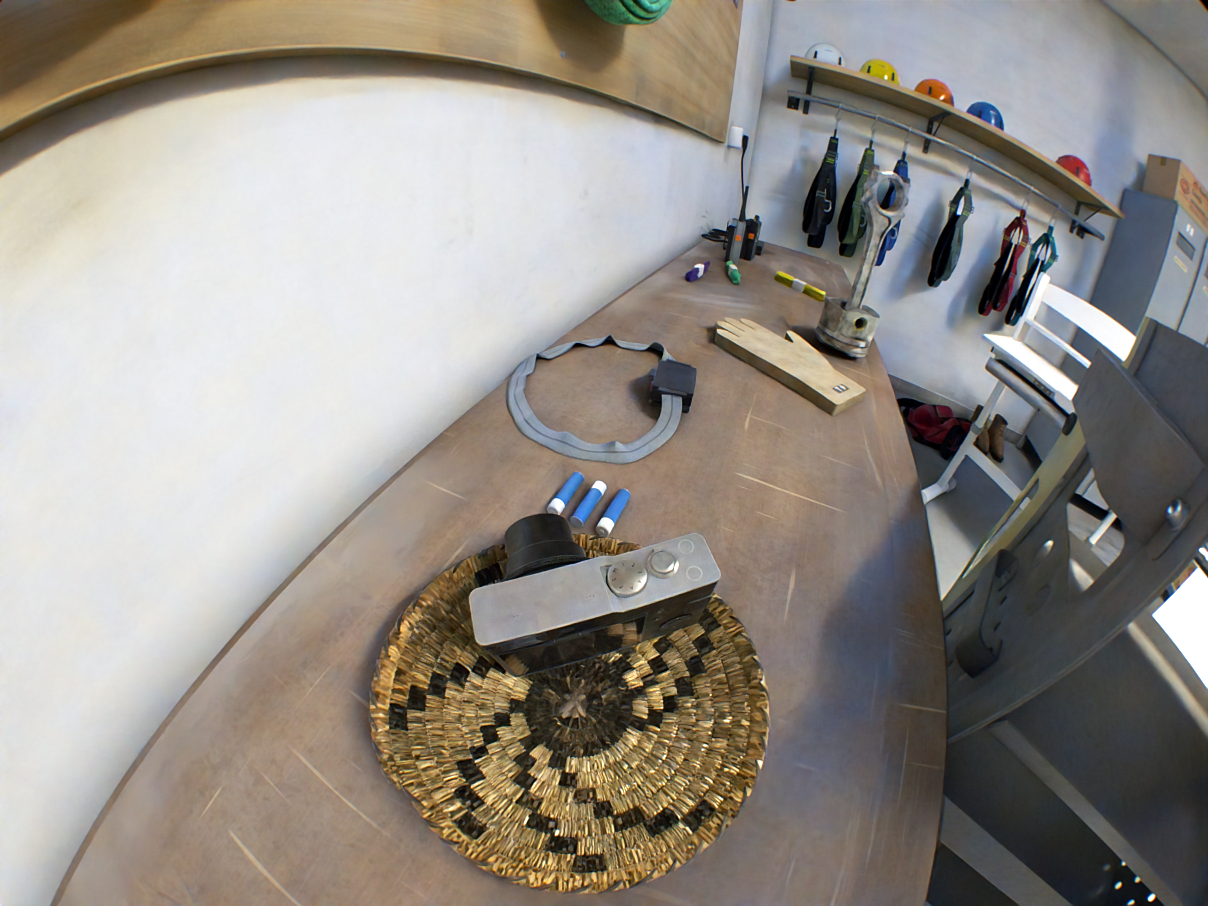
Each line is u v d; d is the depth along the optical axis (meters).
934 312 1.830
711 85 0.748
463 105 0.259
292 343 0.224
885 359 2.133
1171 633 0.350
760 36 1.145
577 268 0.564
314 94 0.151
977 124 0.956
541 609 0.174
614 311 0.632
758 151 1.772
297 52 0.118
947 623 0.449
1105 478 0.140
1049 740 0.171
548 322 0.546
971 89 0.998
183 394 0.160
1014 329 1.604
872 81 1.089
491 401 0.425
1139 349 0.180
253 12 0.076
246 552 0.229
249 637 0.208
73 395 0.094
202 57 0.072
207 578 0.199
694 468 0.370
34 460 0.076
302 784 0.151
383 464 0.349
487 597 0.178
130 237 0.098
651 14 0.277
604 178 0.529
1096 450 0.166
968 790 0.297
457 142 0.276
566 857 0.136
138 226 0.100
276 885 0.101
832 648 0.243
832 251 1.932
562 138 0.401
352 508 0.326
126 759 0.117
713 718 0.197
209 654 0.202
